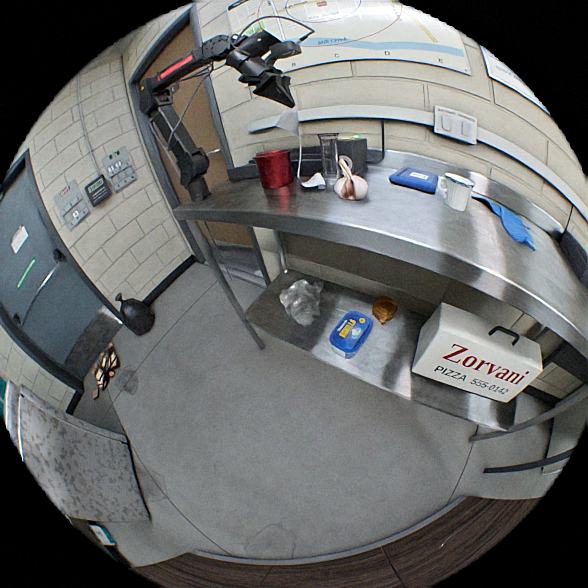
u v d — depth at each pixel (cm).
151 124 25.8
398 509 43.1
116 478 41.1
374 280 83.3
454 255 16.9
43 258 55.4
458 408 46.5
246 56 14.1
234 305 82.0
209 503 54.5
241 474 67.3
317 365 102.8
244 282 157.4
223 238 143.9
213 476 66.0
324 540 38.5
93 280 102.1
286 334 81.1
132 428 81.8
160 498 50.9
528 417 39.8
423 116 25.9
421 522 32.3
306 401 90.6
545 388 35.8
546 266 12.3
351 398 87.7
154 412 91.0
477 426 57.0
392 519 39.9
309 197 31.2
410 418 73.8
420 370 55.9
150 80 14.3
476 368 41.3
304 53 23.1
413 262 21.2
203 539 35.8
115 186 90.0
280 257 100.2
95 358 122.8
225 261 171.2
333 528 43.2
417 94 22.3
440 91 17.3
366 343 72.4
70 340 94.1
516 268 13.7
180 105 59.3
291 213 27.4
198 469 68.2
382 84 25.0
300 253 98.1
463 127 20.4
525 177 16.4
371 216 23.9
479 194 31.3
